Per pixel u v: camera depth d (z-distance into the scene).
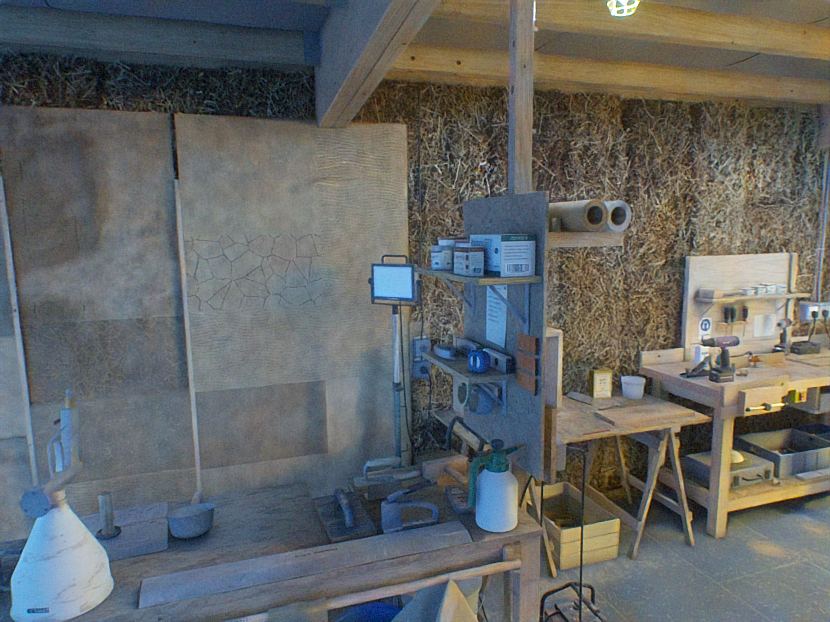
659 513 3.615
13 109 2.489
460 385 2.090
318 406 3.078
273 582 1.531
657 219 3.670
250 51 2.600
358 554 1.632
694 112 3.690
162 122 2.678
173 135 2.713
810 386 3.351
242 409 2.954
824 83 3.701
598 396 3.471
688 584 2.897
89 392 2.741
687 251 3.790
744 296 3.768
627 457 3.855
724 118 3.711
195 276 2.798
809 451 3.593
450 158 3.187
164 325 2.803
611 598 2.796
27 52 2.497
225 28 2.554
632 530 3.417
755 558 3.114
